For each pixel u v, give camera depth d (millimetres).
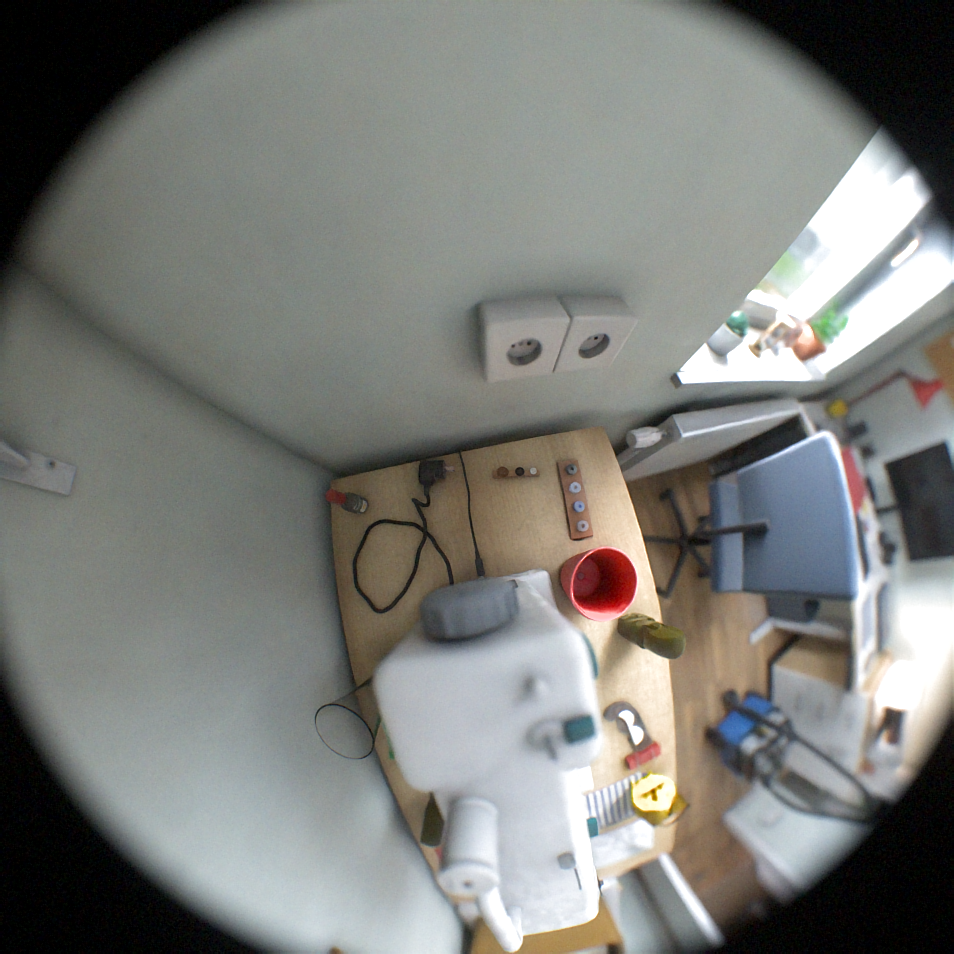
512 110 54
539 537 400
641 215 117
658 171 80
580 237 140
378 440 399
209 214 54
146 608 83
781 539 358
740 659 810
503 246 145
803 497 310
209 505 182
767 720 438
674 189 90
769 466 426
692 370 357
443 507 420
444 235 130
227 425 220
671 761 234
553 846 56
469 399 345
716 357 373
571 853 51
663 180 85
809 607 665
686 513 1116
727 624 896
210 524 178
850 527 184
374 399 294
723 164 57
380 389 279
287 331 163
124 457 88
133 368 91
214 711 99
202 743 69
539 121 60
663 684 301
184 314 97
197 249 67
